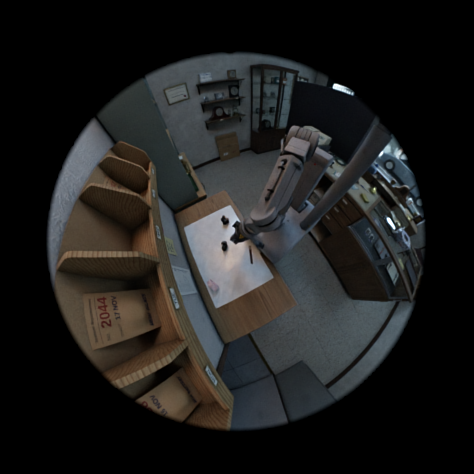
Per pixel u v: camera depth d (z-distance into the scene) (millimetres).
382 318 919
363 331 939
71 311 61
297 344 1070
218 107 1330
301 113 1053
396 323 661
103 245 174
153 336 183
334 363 854
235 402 654
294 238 512
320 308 1206
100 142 192
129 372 61
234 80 1008
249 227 290
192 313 424
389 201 1333
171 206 795
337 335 1019
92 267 110
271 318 519
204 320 480
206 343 374
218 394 113
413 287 350
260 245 365
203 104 1188
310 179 393
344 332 1012
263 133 1958
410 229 918
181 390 111
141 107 226
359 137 644
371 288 782
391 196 1138
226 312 549
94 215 165
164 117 1196
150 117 283
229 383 926
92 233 151
